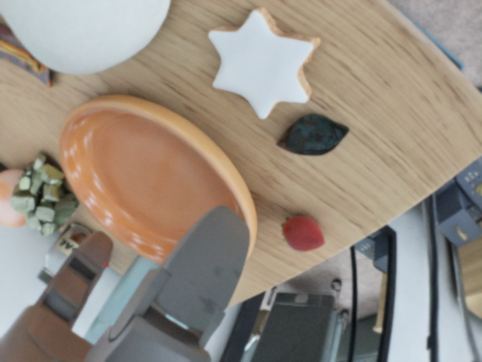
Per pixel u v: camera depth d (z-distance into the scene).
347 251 0.675
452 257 1.005
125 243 0.240
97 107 0.134
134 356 0.063
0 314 0.300
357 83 0.110
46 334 0.092
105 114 0.160
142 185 0.199
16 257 0.351
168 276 0.079
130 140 0.172
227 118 0.148
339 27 0.096
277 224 0.194
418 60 0.091
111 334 0.071
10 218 0.255
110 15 0.075
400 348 0.599
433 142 0.112
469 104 0.091
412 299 0.723
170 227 0.229
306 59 0.106
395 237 0.794
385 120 0.116
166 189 0.192
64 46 0.077
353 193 0.153
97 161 0.204
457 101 0.093
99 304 0.388
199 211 0.198
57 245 0.302
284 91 0.116
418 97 0.102
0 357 0.072
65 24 0.070
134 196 0.214
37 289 0.346
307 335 0.502
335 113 0.124
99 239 0.182
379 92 0.109
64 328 0.105
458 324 0.780
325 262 0.623
